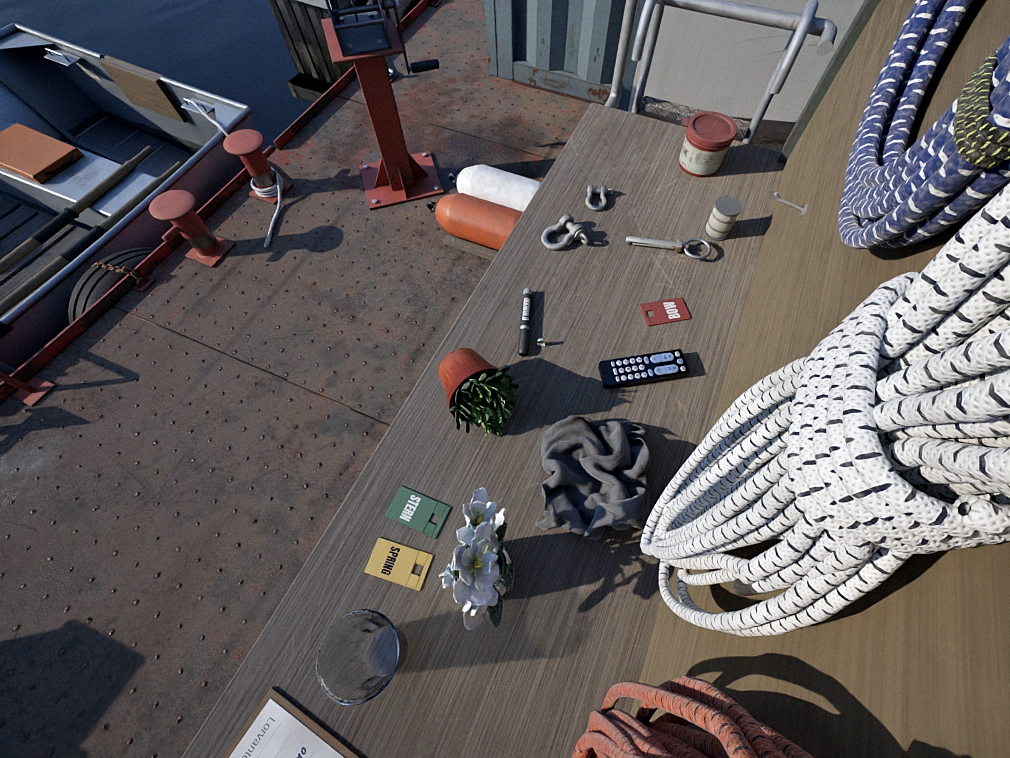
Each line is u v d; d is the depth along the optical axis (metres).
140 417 1.662
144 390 1.711
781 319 0.619
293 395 1.705
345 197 2.175
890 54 0.475
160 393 1.706
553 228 0.969
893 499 0.161
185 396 1.701
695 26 1.770
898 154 0.413
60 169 2.621
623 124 1.153
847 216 0.421
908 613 0.226
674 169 1.079
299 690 0.613
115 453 1.601
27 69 2.928
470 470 0.749
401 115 2.455
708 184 1.056
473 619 0.544
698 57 1.856
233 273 1.964
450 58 2.699
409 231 2.078
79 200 2.480
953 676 0.194
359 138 2.369
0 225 2.743
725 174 1.072
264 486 1.551
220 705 0.606
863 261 0.433
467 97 2.531
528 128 2.413
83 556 1.453
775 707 0.300
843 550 0.206
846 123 0.694
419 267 1.984
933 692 0.200
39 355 1.727
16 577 1.429
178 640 1.349
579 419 0.755
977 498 0.150
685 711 0.240
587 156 1.098
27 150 2.624
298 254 2.014
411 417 0.791
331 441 1.624
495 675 0.621
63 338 1.772
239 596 1.399
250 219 2.107
